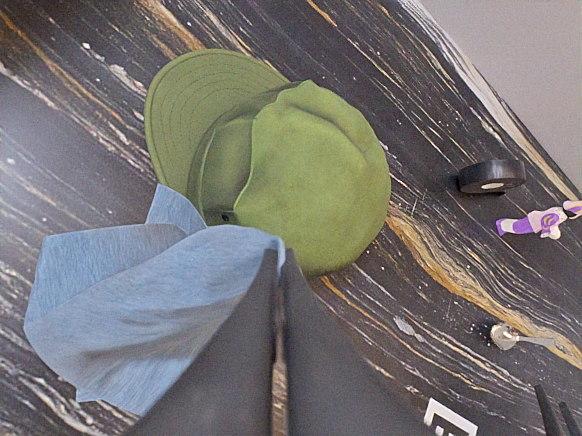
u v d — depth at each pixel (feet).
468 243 1.695
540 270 1.966
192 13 1.199
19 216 0.873
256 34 1.310
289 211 0.874
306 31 1.430
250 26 1.303
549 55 1.760
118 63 1.053
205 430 0.184
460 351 1.547
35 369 0.837
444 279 1.573
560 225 2.162
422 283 1.503
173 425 0.186
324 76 1.435
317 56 1.435
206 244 0.522
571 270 2.139
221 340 0.254
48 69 0.959
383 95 1.583
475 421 1.522
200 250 0.525
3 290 0.833
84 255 0.922
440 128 1.740
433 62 1.807
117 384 0.890
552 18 1.620
